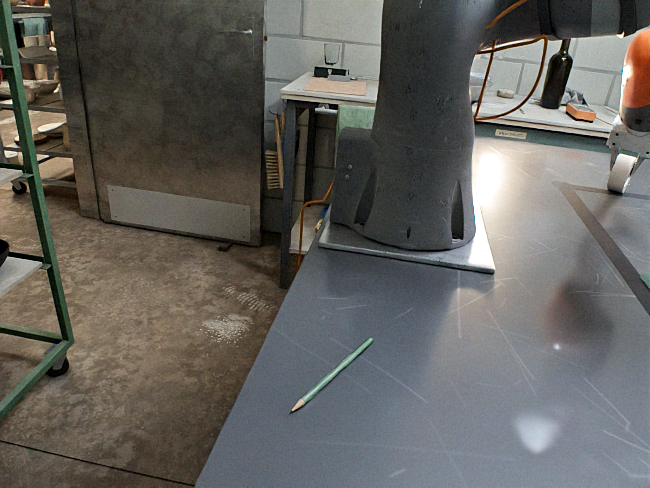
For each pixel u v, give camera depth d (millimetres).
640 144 1019
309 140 2320
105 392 1518
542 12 624
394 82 699
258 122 2163
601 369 558
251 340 1812
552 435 463
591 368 558
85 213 2618
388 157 761
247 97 2121
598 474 425
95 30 2110
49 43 2795
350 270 720
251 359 1718
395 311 634
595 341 607
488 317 638
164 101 2201
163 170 2362
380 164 774
